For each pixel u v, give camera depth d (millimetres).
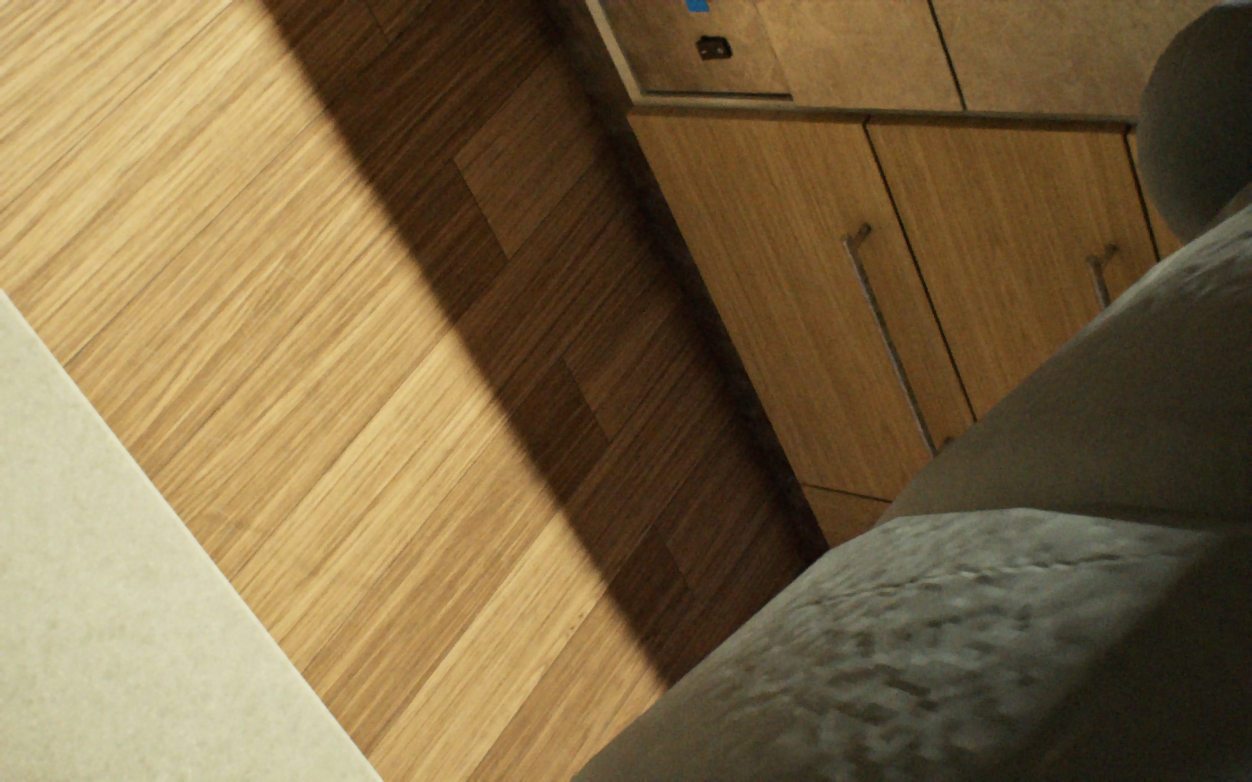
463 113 1978
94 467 618
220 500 1796
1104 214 1686
